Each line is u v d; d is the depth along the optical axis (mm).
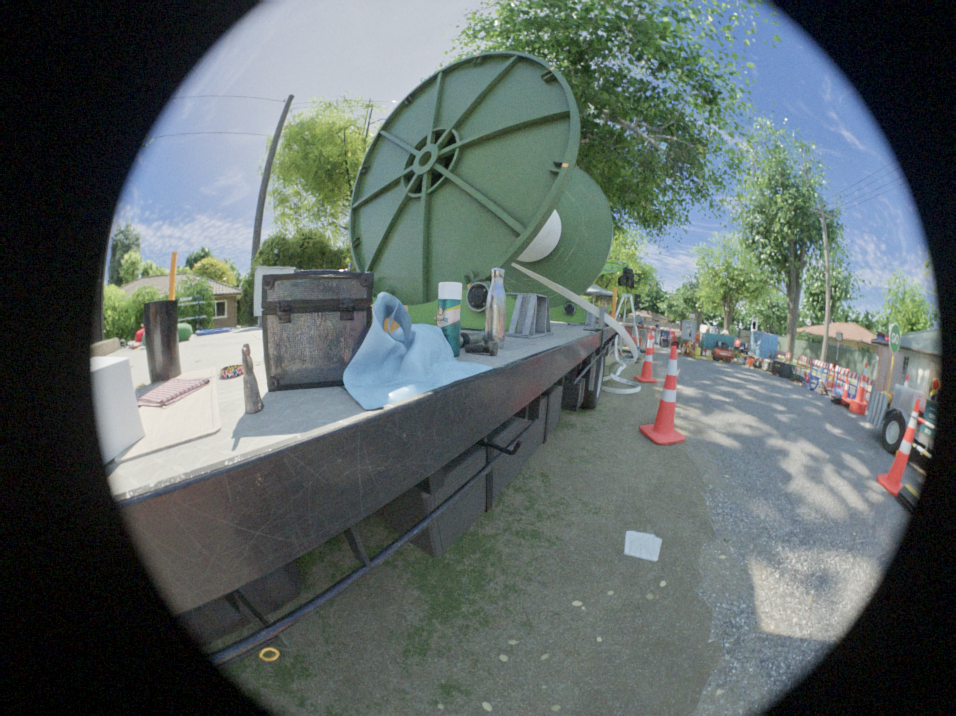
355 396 302
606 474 1717
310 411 252
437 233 1620
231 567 70
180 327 534
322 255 4933
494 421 508
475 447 811
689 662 324
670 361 2231
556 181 1162
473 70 1308
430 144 1488
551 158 1211
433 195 1604
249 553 94
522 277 3565
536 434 1295
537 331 1451
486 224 1447
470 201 1476
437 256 1640
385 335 376
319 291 315
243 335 879
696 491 1379
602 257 3046
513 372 564
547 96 1133
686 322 8850
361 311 363
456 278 1589
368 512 235
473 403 430
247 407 199
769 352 6365
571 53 3574
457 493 433
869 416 1121
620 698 275
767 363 6122
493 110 1305
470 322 1457
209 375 267
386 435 264
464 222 1514
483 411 464
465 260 1543
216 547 65
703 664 287
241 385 275
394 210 1729
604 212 2934
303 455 168
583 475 1717
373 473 246
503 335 850
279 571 348
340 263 5564
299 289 293
